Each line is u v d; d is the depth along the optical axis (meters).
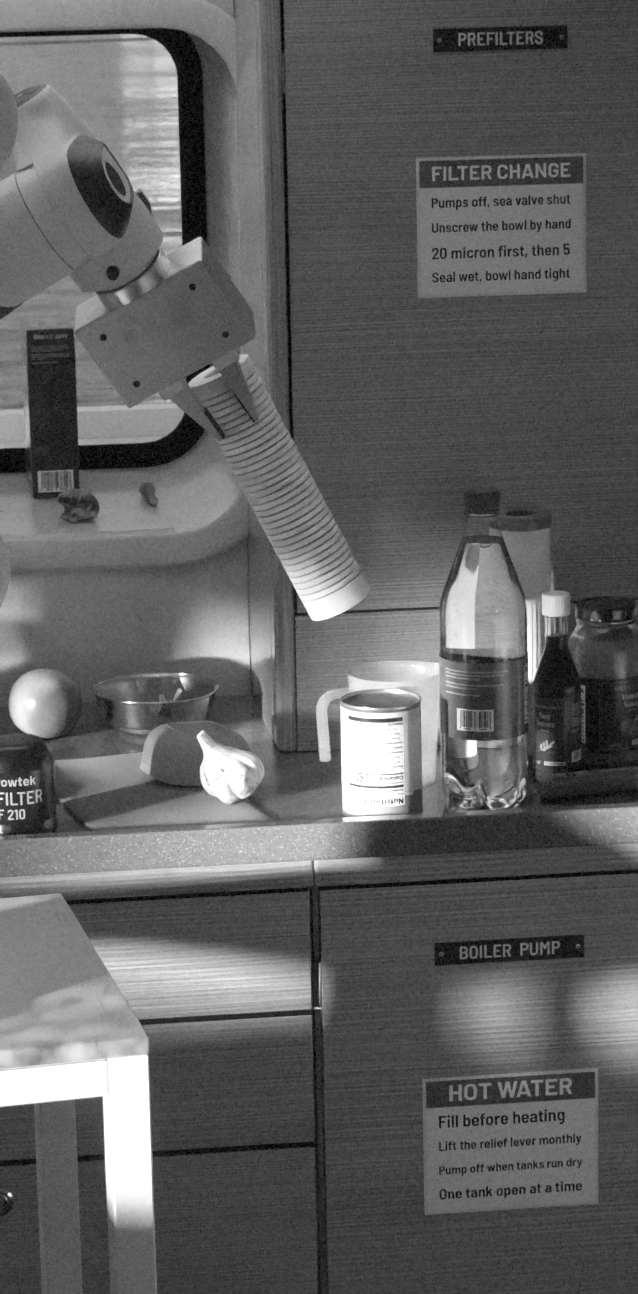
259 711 3.698
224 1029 3.272
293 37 3.372
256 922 3.253
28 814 3.236
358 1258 3.340
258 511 3.228
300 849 3.229
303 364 3.445
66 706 3.573
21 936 2.896
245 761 3.335
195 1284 3.326
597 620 3.417
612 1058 3.326
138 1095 2.662
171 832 3.211
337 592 3.234
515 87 3.409
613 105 3.425
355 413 3.462
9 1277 3.302
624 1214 3.363
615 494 3.513
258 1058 3.283
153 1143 3.289
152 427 5.133
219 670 3.762
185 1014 3.264
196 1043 3.272
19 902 2.987
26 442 3.965
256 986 3.267
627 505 3.517
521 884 3.276
